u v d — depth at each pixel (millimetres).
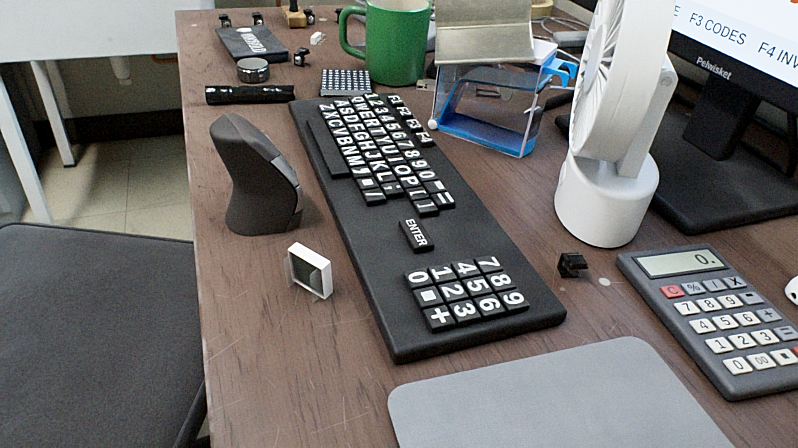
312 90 656
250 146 380
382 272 388
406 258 402
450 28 530
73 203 1605
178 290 727
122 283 728
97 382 620
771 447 313
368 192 457
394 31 633
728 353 352
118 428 573
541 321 366
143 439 565
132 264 758
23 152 1282
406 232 416
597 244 446
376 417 311
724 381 335
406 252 407
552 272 421
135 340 662
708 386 345
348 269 408
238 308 369
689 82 754
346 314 372
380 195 454
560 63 516
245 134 380
